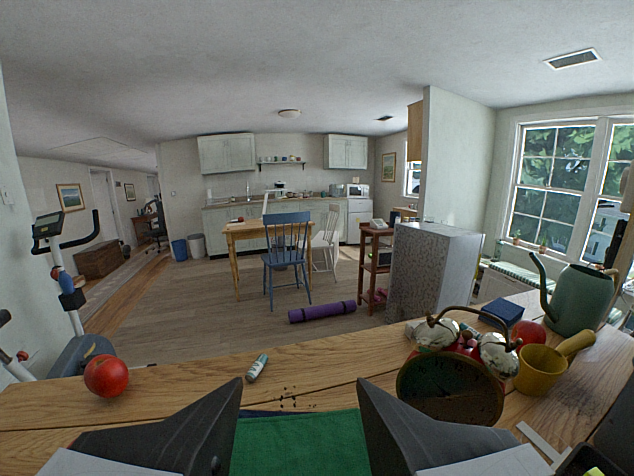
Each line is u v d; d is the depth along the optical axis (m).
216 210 3.524
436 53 1.145
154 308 2.338
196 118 2.431
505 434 0.057
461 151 2.026
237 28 0.926
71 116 1.421
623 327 0.927
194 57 1.143
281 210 3.856
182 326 2.022
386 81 1.694
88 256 3.118
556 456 0.177
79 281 2.946
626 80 0.735
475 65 1.189
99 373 0.235
